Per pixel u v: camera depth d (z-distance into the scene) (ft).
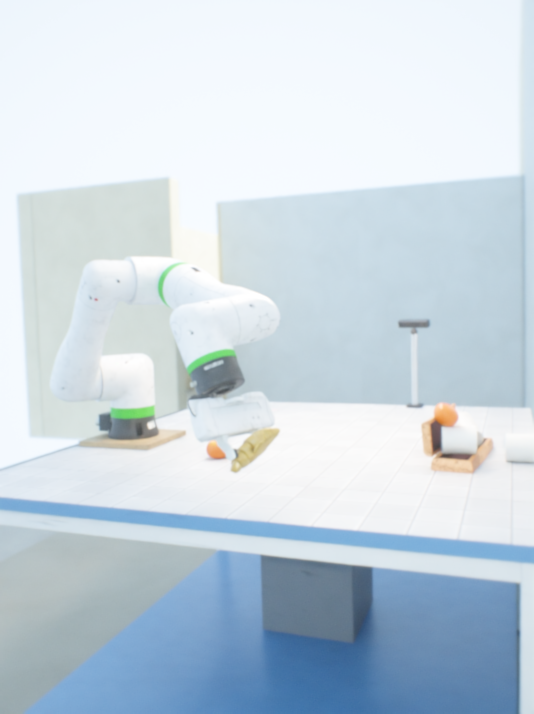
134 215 22.084
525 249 20.245
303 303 24.020
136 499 4.634
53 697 5.833
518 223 21.285
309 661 6.322
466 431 5.248
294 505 4.390
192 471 5.401
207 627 7.063
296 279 24.042
